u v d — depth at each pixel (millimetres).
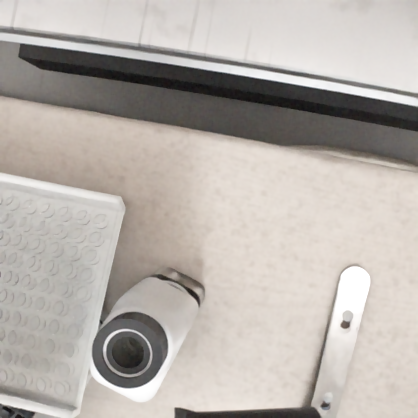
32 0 304
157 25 299
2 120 343
